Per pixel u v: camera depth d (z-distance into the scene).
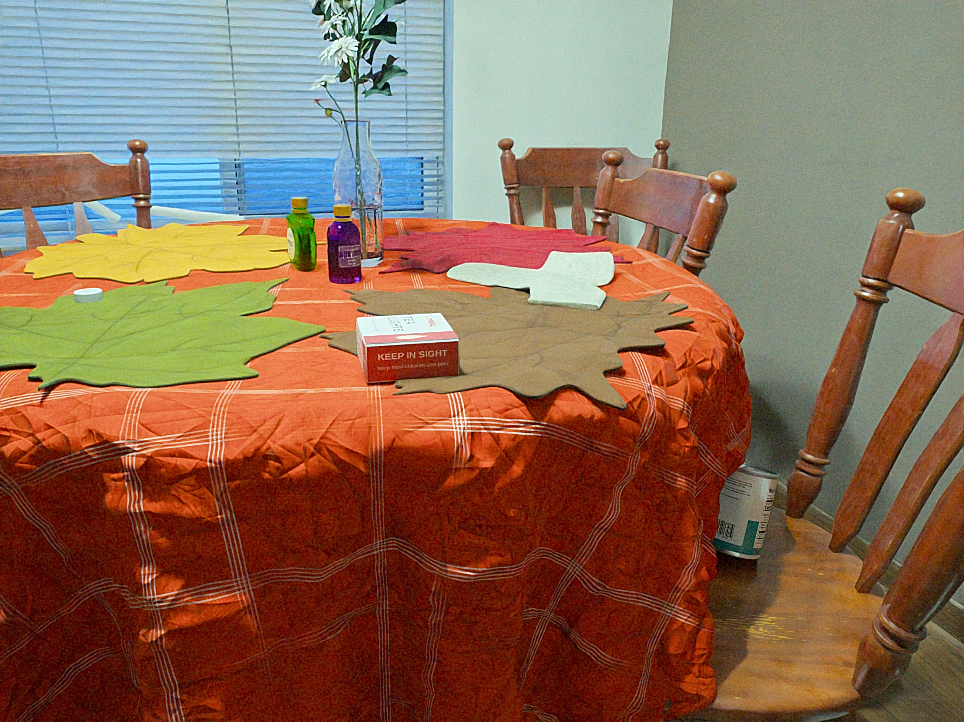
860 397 1.661
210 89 1.912
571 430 0.659
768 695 0.770
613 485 0.701
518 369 0.700
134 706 0.733
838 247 1.682
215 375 0.686
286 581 0.615
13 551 0.631
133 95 1.868
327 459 0.591
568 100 2.180
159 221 2.047
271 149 2.008
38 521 0.631
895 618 0.732
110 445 0.587
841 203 1.663
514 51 2.087
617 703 0.752
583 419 0.658
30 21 1.753
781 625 0.883
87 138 1.864
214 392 0.644
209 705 0.603
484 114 2.114
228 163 1.992
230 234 1.373
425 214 2.197
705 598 0.769
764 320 1.936
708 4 2.037
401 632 0.699
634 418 0.696
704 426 0.813
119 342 0.772
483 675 0.662
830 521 1.768
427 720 0.703
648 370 0.735
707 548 0.865
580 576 0.726
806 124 1.740
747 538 0.976
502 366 0.716
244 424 0.596
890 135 1.528
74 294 0.917
